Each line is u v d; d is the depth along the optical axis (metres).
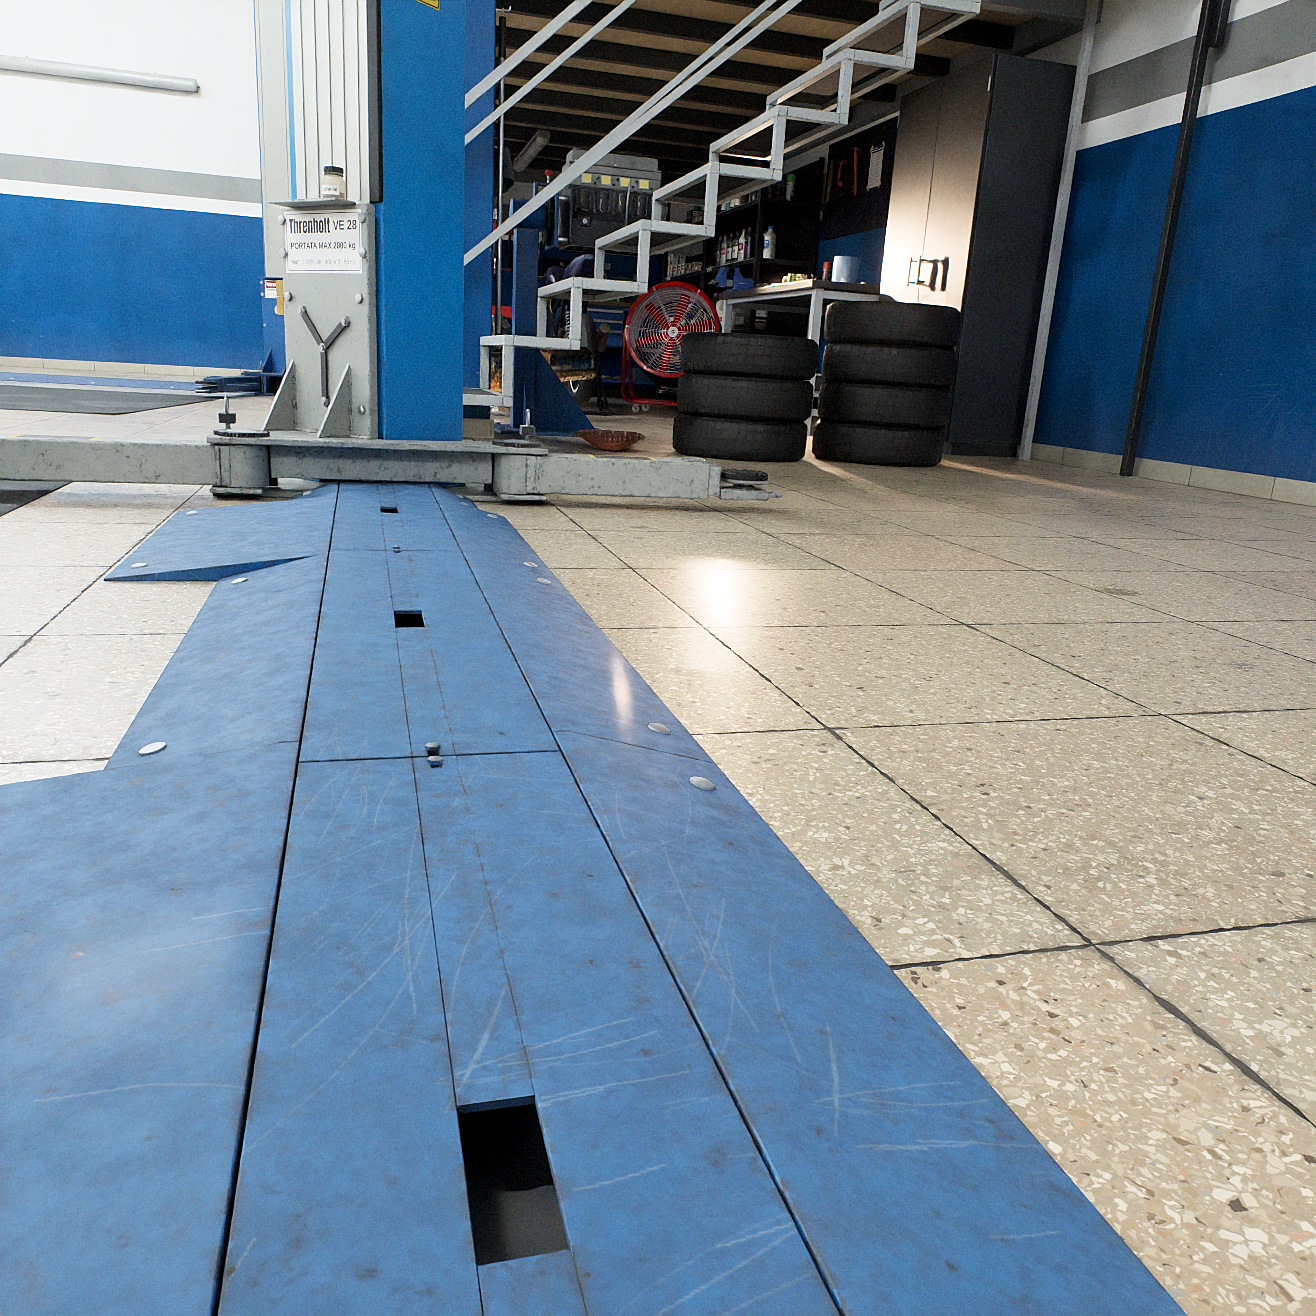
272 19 6.326
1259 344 3.771
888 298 5.494
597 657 1.164
